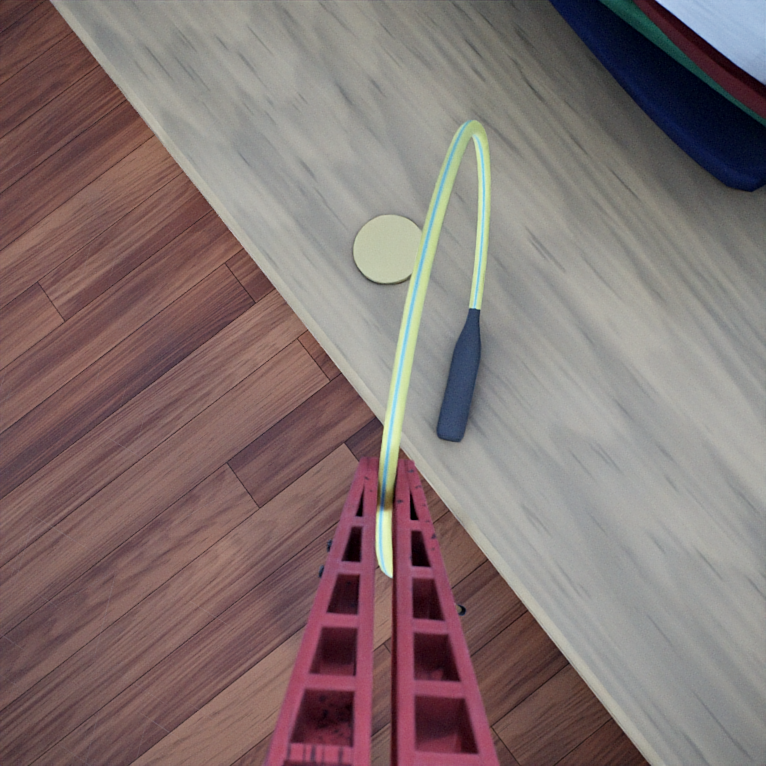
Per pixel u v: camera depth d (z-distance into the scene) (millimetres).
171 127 363
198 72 368
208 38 371
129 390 1159
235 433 1129
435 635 177
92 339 1182
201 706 1056
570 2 332
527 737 1006
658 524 305
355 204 346
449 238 338
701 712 290
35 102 1278
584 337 323
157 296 1185
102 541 1117
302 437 1117
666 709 291
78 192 1236
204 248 1193
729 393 312
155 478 1127
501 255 334
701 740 288
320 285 340
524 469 315
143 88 369
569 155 340
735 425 310
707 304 321
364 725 157
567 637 300
